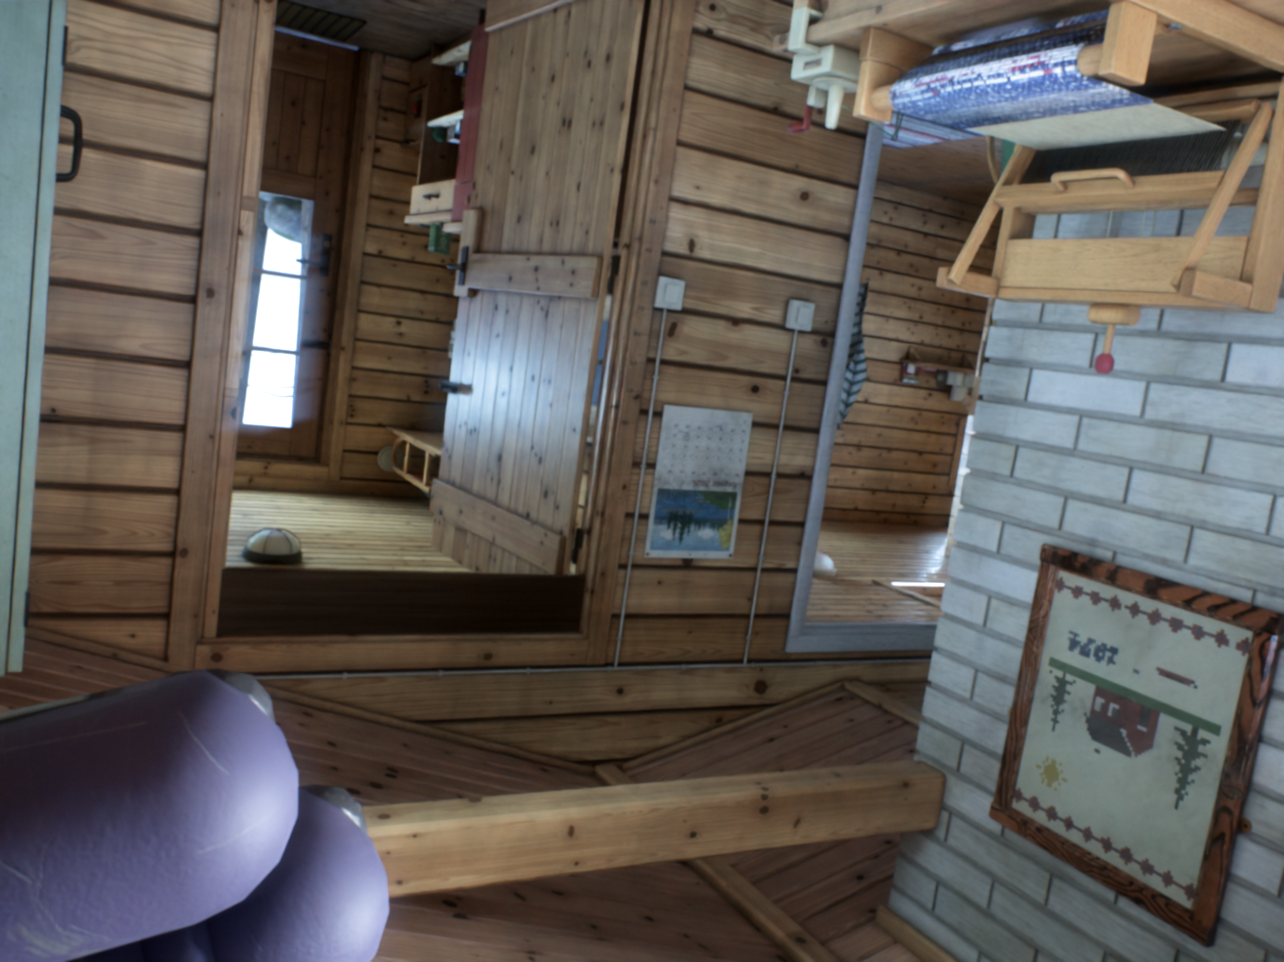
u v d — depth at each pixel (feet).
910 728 10.470
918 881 7.605
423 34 16.003
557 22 10.589
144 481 7.907
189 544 8.089
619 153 9.577
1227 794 5.666
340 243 17.854
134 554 7.989
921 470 24.640
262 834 0.209
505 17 11.381
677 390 9.877
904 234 23.226
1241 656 5.682
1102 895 6.346
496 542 11.025
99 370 7.641
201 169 7.730
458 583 9.298
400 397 18.702
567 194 10.277
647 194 9.373
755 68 9.670
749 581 10.642
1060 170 5.672
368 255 18.048
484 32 13.926
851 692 11.348
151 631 8.109
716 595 10.485
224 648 8.342
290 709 8.496
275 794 0.212
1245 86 4.987
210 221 7.770
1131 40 4.233
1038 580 6.780
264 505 16.626
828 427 10.703
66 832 0.192
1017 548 7.021
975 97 4.960
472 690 9.439
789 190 10.064
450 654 9.237
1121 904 6.235
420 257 18.442
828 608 15.004
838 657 11.367
